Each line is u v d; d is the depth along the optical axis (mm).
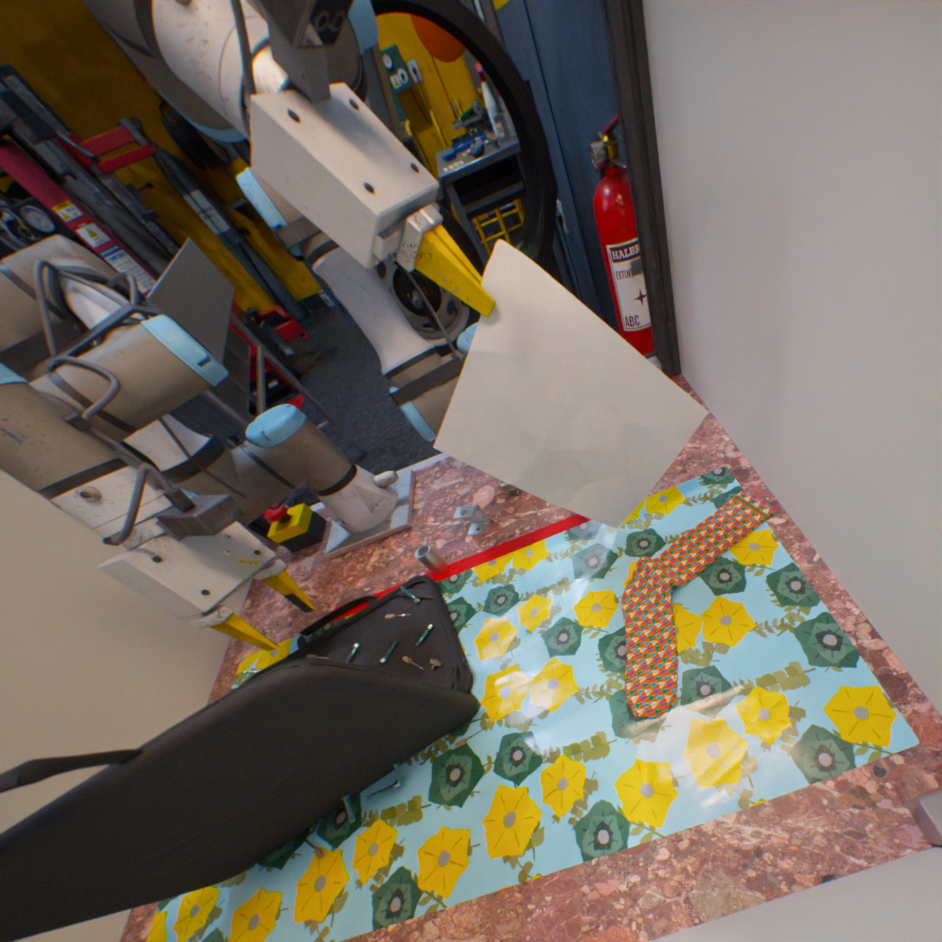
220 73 235
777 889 343
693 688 452
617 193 836
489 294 338
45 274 413
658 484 644
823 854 348
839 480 403
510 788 442
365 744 390
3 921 284
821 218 302
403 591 629
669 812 393
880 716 393
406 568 683
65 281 410
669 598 505
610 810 406
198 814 320
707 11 342
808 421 419
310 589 716
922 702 391
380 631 602
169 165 3492
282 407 620
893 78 218
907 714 389
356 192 257
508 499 716
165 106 3386
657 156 537
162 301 1066
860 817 355
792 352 402
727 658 461
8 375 301
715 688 445
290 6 216
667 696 448
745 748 407
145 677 564
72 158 2726
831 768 380
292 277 4425
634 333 1066
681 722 435
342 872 438
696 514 589
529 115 1206
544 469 483
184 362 391
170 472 542
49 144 2319
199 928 443
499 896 390
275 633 676
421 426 598
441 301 1673
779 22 275
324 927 413
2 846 237
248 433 597
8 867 247
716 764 405
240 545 432
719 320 539
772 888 344
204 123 314
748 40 309
